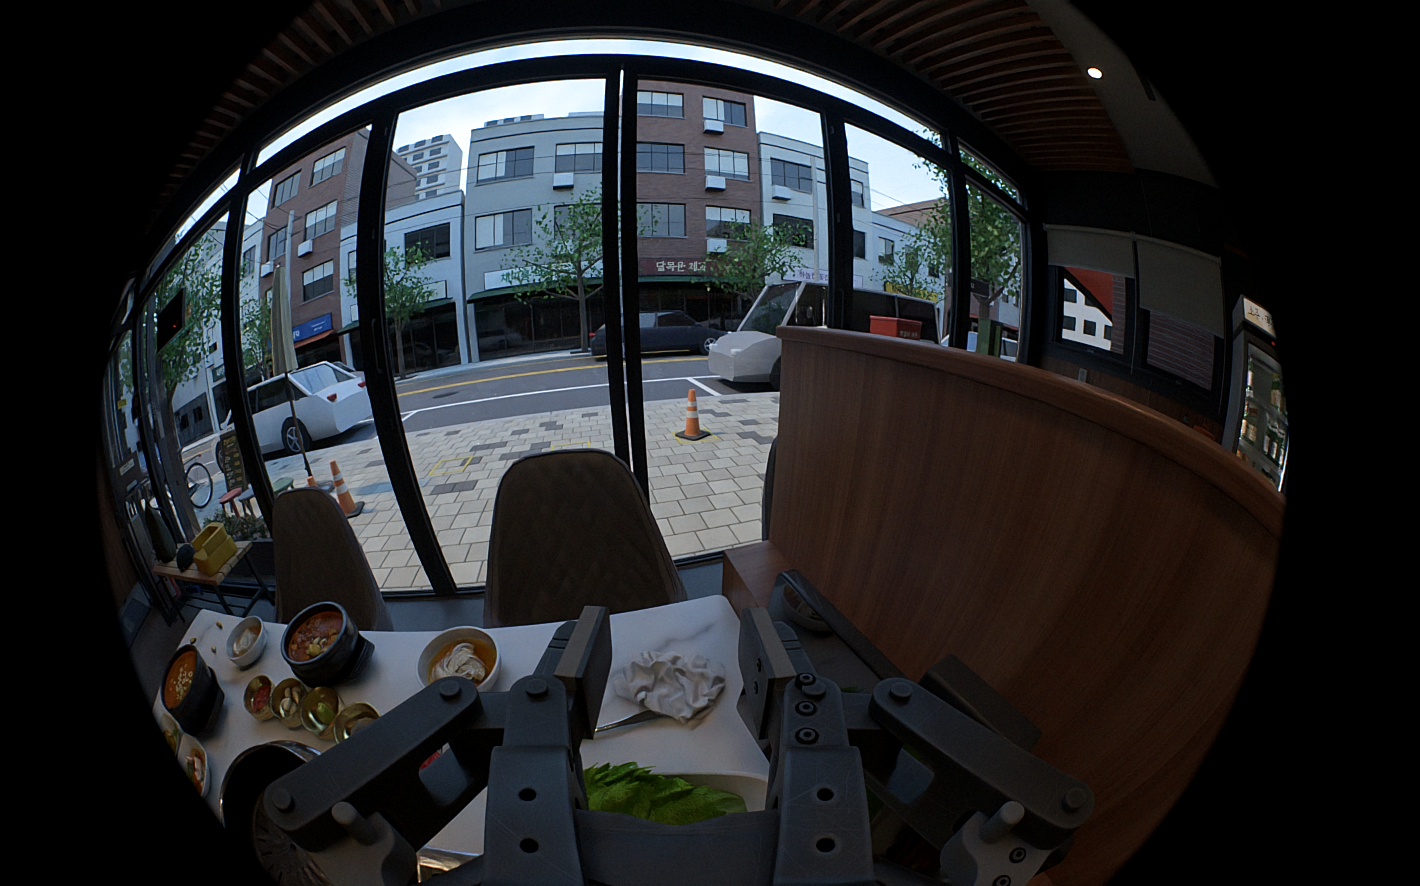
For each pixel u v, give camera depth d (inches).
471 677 14.88
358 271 34.22
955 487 9.60
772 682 2.79
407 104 24.88
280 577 21.21
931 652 10.42
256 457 34.83
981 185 56.12
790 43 35.25
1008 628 7.35
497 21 21.56
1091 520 5.05
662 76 35.66
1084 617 4.88
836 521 16.25
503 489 29.34
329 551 24.11
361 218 30.98
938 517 10.36
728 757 12.61
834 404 15.41
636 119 38.65
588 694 2.87
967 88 35.15
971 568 8.98
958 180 54.07
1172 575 2.44
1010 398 7.31
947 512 9.97
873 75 40.30
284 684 9.17
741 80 38.22
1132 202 26.21
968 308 67.22
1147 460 3.44
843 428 15.03
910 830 3.74
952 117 46.89
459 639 17.32
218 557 25.43
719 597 22.85
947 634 9.77
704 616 21.29
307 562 23.25
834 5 23.75
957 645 9.26
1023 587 7.02
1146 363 43.81
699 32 32.14
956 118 47.12
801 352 17.28
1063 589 5.70
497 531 29.44
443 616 52.77
